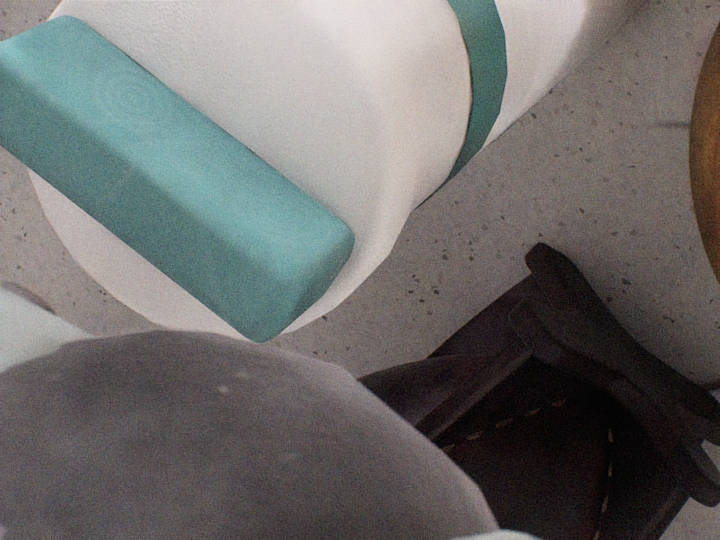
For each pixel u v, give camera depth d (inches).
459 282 17.54
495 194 17.11
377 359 18.13
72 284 19.16
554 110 16.63
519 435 15.45
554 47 12.62
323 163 9.76
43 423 2.00
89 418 2.00
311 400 2.09
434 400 15.71
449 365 16.06
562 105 16.59
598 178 16.69
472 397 15.10
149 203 9.30
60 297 19.27
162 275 10.35
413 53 10.33
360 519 1.98
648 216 16.64
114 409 2.01
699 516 17.43
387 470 2.05
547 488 15.30
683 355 16.95
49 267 19.19
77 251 10.52
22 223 19.13
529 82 12.26
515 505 15.20
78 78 9.45
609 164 16.61
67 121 9.32
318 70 9.60
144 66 9.95
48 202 10.48
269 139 9.81
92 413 2.01
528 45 12.01
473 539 1.97
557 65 12.90
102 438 1.97
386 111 9.62
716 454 17.16
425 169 10.60
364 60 9.56
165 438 1.97
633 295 16.94
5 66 9.36
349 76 9.55
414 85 10.26
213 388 2.05
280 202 9.56
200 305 10.33
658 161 16.44
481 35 11.20
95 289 19.07
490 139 12.20
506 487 15.22
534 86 12.49
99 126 9.30
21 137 9.45
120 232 9.43
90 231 10.43
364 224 9.80
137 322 19.02
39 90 9.33
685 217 16.52
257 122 9.81
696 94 13.92
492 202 17.15
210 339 2.22
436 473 2.13
